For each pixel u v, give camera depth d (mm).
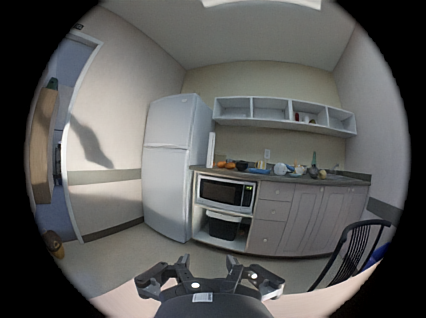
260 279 77
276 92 1447
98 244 596
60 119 1133
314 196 768
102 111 800
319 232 706
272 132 1472
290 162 1384
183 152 1115
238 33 1019
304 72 1269
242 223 1537
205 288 63
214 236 1173
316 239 706
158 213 1204
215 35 1096
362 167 660
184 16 726
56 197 632
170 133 1159
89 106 637
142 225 1310
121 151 1111
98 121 780
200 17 768
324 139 1209
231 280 71
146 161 1287
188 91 1927
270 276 73
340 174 1079
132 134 1235
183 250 1043
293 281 522
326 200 719
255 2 462
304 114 1306
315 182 750
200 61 1711
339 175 1085
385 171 268
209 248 1144
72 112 465
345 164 1042
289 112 1121
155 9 503
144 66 1133
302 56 1090
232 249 985
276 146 1452
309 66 1223
